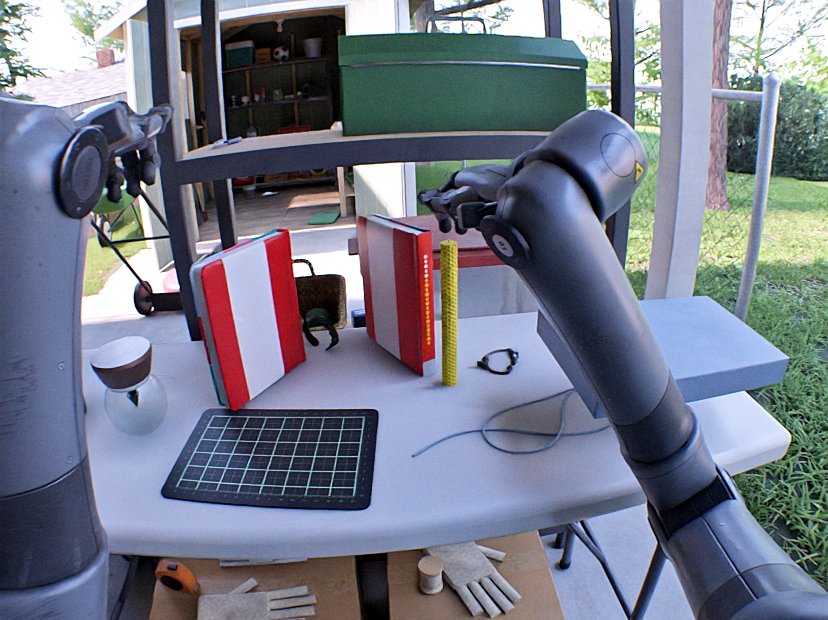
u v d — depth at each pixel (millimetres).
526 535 930
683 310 616
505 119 852
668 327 572
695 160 1063
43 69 7091
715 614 241
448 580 828
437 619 757
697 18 914
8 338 174
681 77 977
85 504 230
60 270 187
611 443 546
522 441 564
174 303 2744
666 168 1124
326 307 1192
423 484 507
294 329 719
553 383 674
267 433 587
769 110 1159
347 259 3577
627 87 760
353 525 456
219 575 834
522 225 307
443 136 765
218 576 831
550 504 473
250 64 5611
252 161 740
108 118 204
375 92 806
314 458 545
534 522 476
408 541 462
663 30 996
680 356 506
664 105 1076
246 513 466
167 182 730
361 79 794
